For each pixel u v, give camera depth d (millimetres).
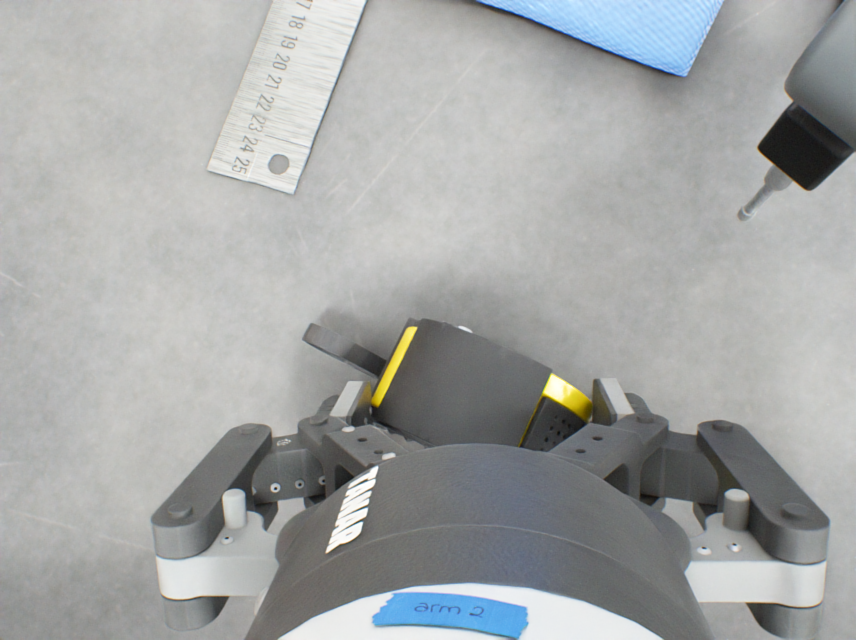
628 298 302
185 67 342
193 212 327
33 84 347
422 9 337
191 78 340
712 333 296
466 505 106
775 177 235
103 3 352
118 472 306
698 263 302
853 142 162
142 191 331
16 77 348
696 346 296
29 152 340
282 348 311
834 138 193
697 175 310
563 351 300
